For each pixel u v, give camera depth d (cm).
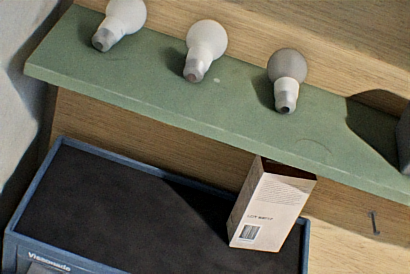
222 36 84.3
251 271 93.7
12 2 71.7
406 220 104.1
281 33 87.4
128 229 93.0
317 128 83.0
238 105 81.6
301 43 87.8
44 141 112.2
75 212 92.4
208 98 80.8
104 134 103.8
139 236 92.6
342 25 85.0
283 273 95.2
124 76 79.2
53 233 88.0
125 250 89.7
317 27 85.9
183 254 92.4
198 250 93.9
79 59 79.2
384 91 90.0
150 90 78.5
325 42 87.0
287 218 93.0
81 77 76.4
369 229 106.7
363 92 90.8
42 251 85.0
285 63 83.9
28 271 85.3
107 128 103.0
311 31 86.4
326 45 87.3
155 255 90.7
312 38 87.0
